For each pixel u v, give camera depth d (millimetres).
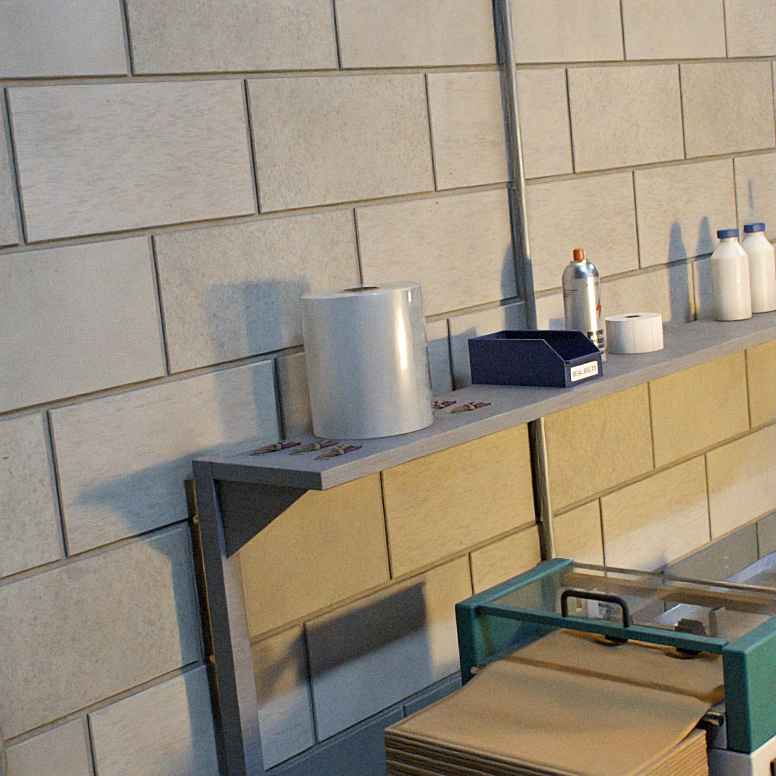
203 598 2076
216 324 2084
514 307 2607
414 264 2402
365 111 2305
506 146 2580
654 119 2940
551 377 2321
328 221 2249
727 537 3208
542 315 2671
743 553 3259
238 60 2104
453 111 2468
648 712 1899
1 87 1817
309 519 2232
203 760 2083
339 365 2034
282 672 2196
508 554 2611
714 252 2904
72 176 1893
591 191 2780
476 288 2526
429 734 1923
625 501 2893
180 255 2031
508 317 2595
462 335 2499
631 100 2876
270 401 2165
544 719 1934
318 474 1857
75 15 1891
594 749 1825
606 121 2812
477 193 2522
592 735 1868
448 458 2479
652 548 2972
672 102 2990
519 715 1957
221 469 1980
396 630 2389
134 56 1964
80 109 1900
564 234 2717
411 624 2416
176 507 2035
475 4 2505
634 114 2885
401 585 2395
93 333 1923
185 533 2055
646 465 2949
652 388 2960
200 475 2012
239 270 2114
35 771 1872
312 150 2219
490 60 2539
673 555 3034
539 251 2659
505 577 2606
